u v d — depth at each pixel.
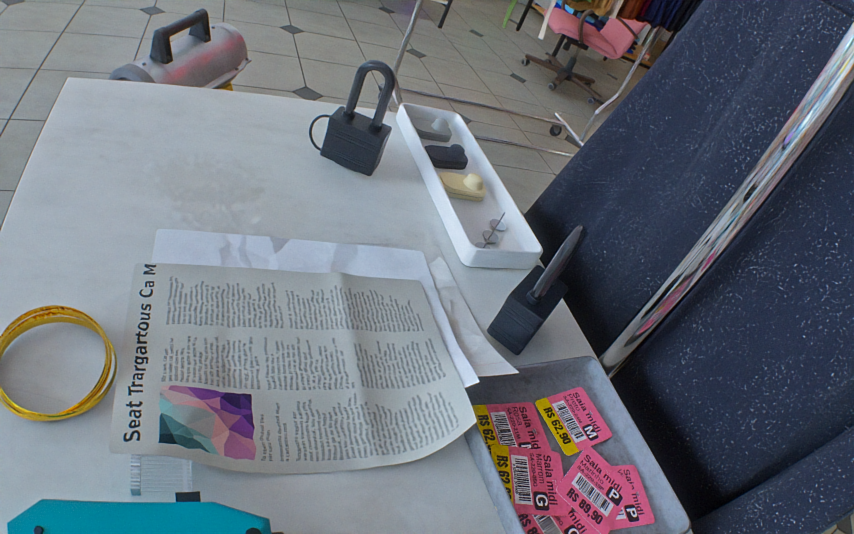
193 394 0.255
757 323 0.336
